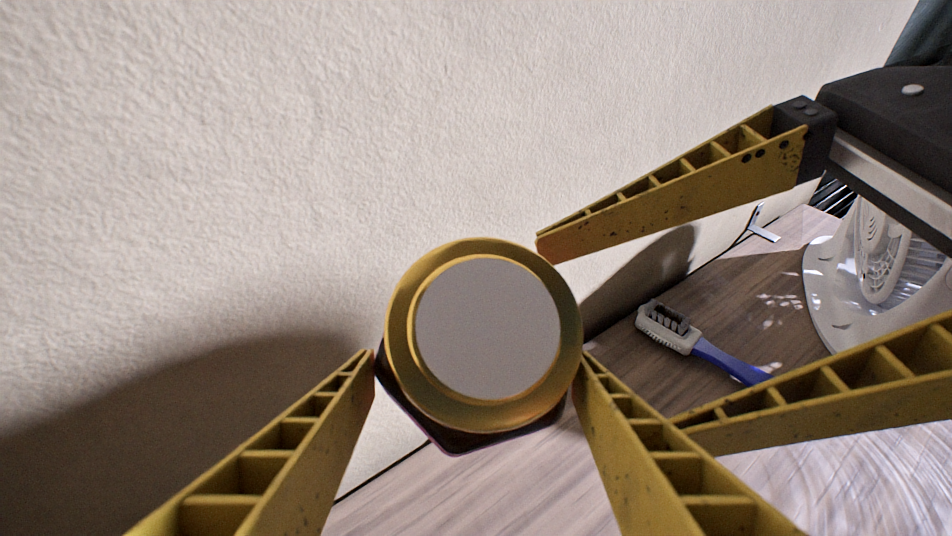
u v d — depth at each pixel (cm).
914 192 15.5
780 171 18.5
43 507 20.8
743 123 18.6
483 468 35.9
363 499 33.4
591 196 36.7
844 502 36.0
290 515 8.3
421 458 36.2
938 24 98.8
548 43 25.9
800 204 75.0
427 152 24.4
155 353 20.5
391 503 33.4
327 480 10.4
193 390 22.7
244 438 26.3
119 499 23.1
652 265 51.9
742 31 38.7
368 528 31.9
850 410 11.5
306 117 19.5
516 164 29.3
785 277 58.7
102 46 14.5
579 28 26.9
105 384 19.8
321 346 26.5
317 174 21.1
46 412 18.8
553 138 30.3
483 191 28.6
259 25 16.8
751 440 12.3
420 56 21.4
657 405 41.8
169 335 20.5
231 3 16.0
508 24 23.6
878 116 16.5
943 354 11.5
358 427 13.1
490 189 28.9
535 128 28.7
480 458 36.6
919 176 15.7
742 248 63.3
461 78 23.5
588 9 26.6
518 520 33.1
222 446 25.6
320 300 24.8
